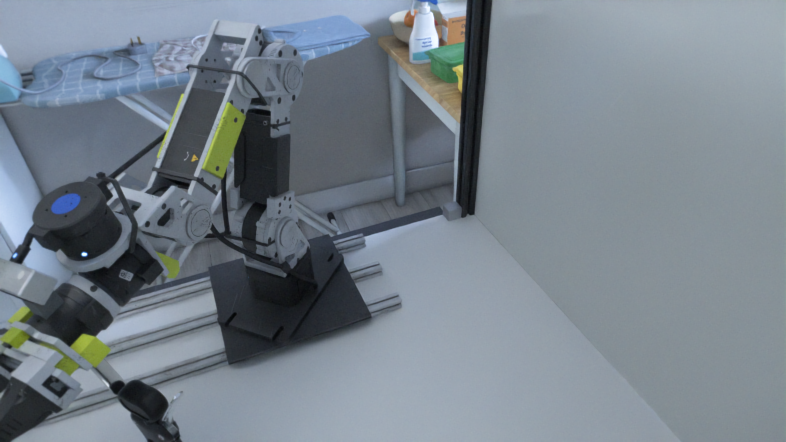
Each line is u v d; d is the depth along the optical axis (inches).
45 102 54.99
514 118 34.55
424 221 43.11
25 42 65.25
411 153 94.24
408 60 71.53
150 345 33.73
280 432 28.90
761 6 18.50
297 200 90.92
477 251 40.02
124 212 23.79
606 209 28.57
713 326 23.95
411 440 28.29
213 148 24.16
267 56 27.15
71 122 72.20
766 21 18.48
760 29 18.73
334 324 33.46
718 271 22.95
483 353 32.60
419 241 41.16
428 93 65.58
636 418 28.86
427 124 91.96
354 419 29.37
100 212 19.65
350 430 28.86
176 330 33.87
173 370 31.38
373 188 94.97
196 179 23.79
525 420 28.98
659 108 23.64
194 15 69.96
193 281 37.30
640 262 27.21
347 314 34.08
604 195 28.44
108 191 20.77
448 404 29.91
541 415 29.19
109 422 29.71
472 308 35.53
